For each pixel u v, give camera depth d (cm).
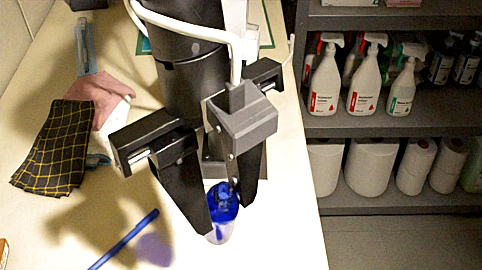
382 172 162.4
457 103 152.2
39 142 69.1
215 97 26.5
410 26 121.6
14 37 85.2
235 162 34.8
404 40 148.0
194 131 30.6
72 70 85.7
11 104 78.4
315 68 151.7
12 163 68.6
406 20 120.4
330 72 137.0
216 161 67.1
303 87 157.3
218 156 67.2
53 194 63.6
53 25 97.3
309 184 66.5
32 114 76.6
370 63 136.0
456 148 160.8
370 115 147.2
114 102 72.9
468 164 169.0
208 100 26.3
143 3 27.5
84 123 68.0
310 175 68.1
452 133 146.0
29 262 56.7
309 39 169.6
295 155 70.6
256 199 64.3
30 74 84.7
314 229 60.8
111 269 56.2
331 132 144.1
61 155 66.3
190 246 58.7
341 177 177.2
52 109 71.3
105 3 101.8
